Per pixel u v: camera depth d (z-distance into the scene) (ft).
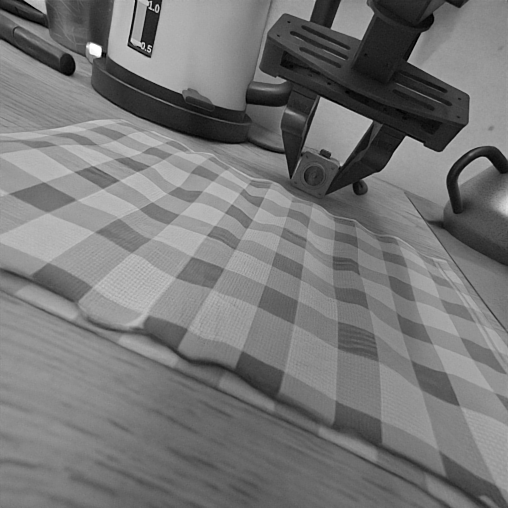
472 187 1.199
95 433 0.268
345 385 0.377
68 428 0.265
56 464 0.246
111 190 0.534
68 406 0.277
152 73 1.015
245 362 0.345
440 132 0.761
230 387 0.343
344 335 0.445
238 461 0.290
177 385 0.328
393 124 0.784
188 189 0.677
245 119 1.366
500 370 0.525
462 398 0.431
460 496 0.345
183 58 0.997
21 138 0.581
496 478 0.358
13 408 0.265
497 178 1.145
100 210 0.469
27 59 1.081
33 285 0.358
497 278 1.011
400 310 0.582
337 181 0.982
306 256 0.599
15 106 0.748
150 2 0.952
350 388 0.376
